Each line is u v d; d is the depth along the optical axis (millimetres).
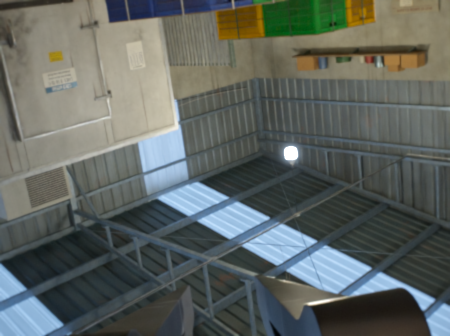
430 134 9283
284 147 11763
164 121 6927
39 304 7680
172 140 10509
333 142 10815
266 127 11976
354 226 9547
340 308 104
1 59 5421
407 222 9749
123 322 138
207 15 7003
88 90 6068
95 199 9535
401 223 9754
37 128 5729
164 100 6888
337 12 4640
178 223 9444
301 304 132
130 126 6598
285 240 9200
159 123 6879
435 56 8695
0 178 5625
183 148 10709
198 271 8404
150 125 6791
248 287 6387
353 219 9829
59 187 6612
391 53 8954
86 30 5966
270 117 11839
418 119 9359
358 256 8829
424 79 8935
